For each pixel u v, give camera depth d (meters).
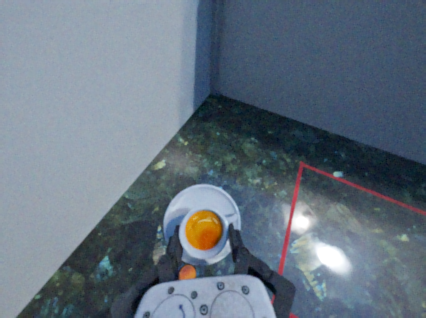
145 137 0.504
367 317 0.381
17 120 0.223
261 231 0.478
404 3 0.371
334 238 0.476
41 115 0.245
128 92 0.373
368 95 0.547
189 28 0.472
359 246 0.467
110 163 0.417
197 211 0.174
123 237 0.453
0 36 0.182
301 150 0.660
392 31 0.412
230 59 0.672
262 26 0.530
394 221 0.512
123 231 0.462
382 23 0.409
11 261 0.297
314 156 0.645
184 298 0.101
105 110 0.339
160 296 0.104
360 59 0.484
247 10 0.515
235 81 0.745
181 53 0.488
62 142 0.289
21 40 0.196
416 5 0.366
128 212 0.492
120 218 0.481
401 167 0.633
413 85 0.475
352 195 0.556
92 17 0.251
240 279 0.111
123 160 0.457
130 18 0.305
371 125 0.622
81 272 0.405
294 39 0.519
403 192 0.572
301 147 0.669
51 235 0.349
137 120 0.439
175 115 0.616
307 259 0.443
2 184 0.238
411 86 0.479
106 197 0.458
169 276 0.124
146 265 0.419
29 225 0.298
